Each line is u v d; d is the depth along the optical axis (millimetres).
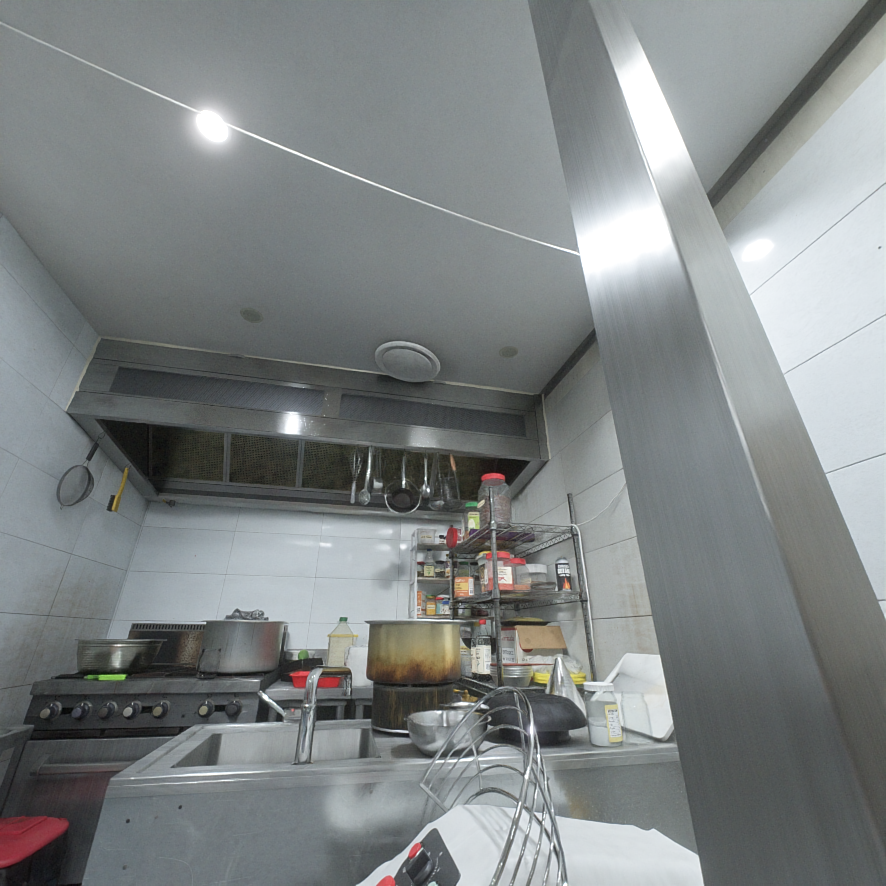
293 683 1992
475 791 846
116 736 1708
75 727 1680
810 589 223
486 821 631
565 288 1869
